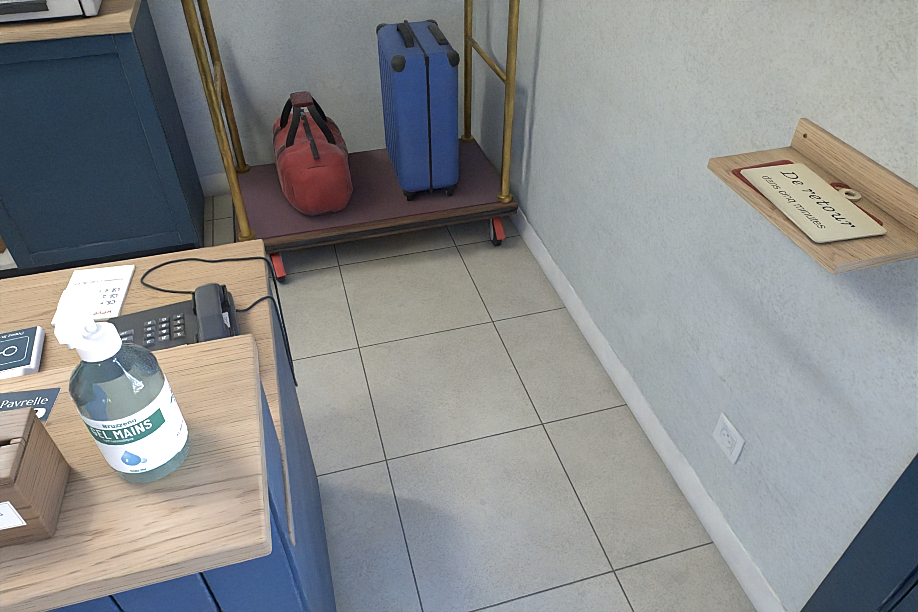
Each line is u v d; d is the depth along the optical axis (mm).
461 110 2876
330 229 2265
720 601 1468
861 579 1119
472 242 2532
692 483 1621
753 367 1318
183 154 2445
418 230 2596
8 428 541
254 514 577
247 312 1071
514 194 2571
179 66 2450
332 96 2680
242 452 627
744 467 1410
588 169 1889
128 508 582
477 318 2196
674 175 1468
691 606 1460
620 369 1904
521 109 2327
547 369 2016
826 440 1156
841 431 1118
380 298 2278
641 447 1791
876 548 1073
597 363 2034
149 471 590
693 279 1469
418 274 2380
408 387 1962
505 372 2007
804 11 1033
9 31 1834
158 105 2127
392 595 1482
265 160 2774
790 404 1231
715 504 1543
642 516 1631
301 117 2374
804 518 1251
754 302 1279
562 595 1480
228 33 2425
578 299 2116
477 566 1534
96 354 519
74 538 560
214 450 629
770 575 1390
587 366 2025
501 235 2407
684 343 1555
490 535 1593
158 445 580
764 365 1284
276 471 767
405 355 2065
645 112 1538
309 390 1955
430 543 1578
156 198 2273
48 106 1997
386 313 2218
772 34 1107
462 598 1476
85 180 2168
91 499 589
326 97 2676
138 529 566
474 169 2568
